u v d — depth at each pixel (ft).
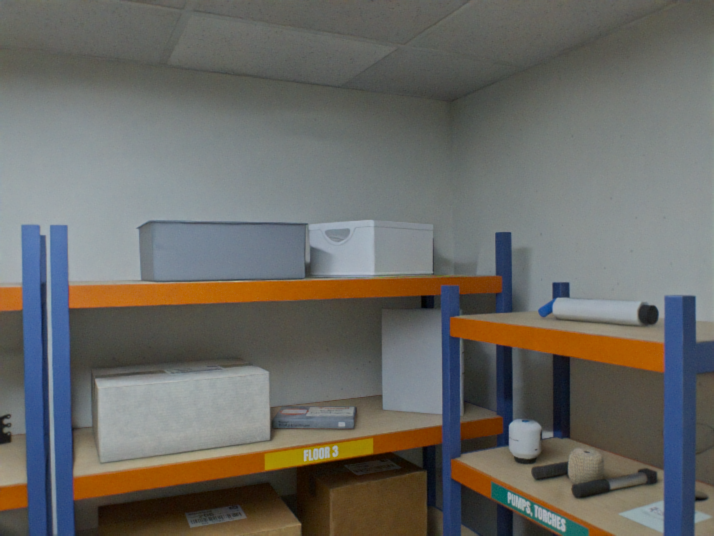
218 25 5.014
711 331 3.801
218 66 6.053
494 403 6.787
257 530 5.077
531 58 5.907
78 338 5.686
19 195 5.471
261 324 6.444
